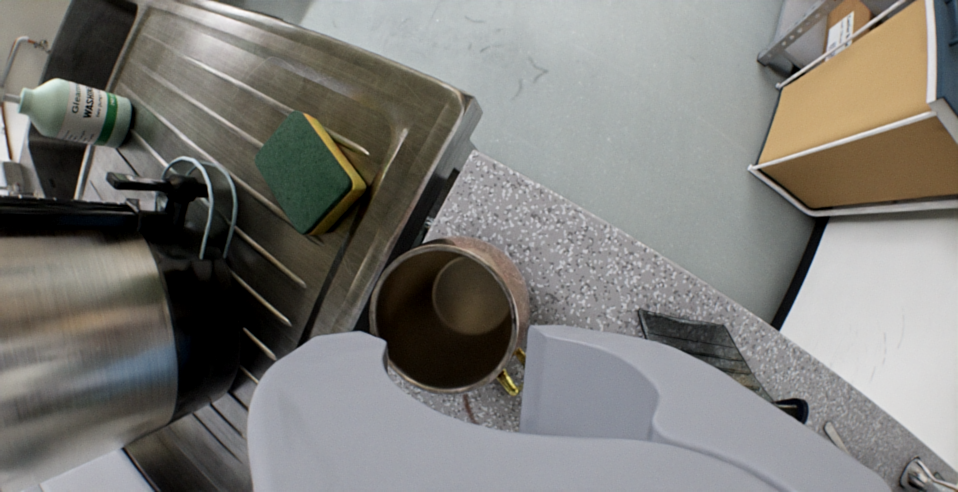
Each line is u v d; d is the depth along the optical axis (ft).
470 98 0.950
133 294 0.702
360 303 1.000
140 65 1.292
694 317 0.823
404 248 1.079
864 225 2.293
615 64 3.620
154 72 1.268
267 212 1.095
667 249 3.530
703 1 3.367
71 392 0.465
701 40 3.399
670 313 0.837
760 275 3.294
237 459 1.152
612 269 0.868
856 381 1.732
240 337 1.098
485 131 3.912
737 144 3.346
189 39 1.214
